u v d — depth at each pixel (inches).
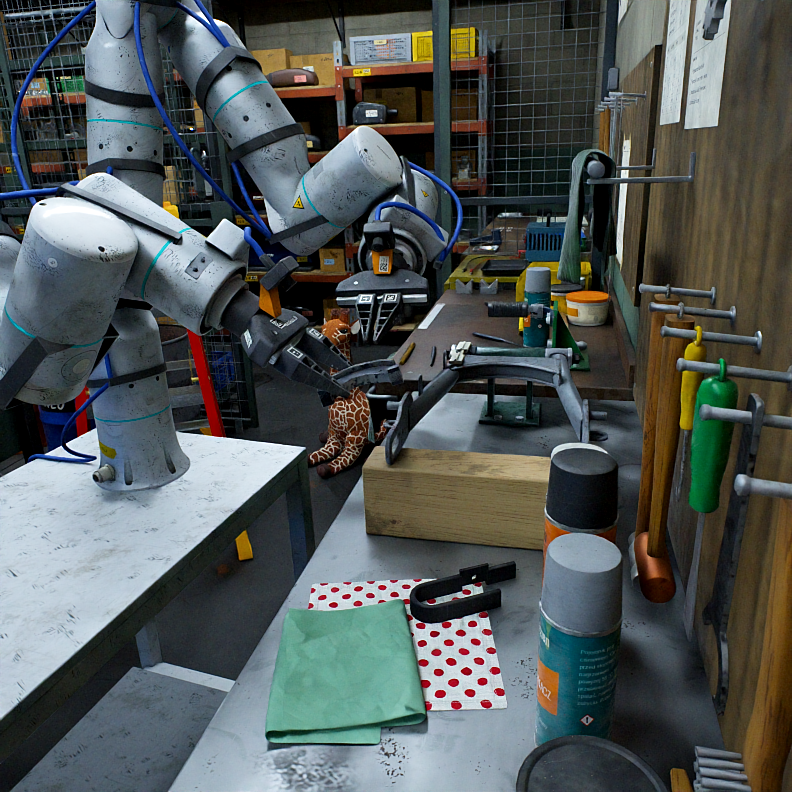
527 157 183.57
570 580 19.90
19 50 206.85
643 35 62.78
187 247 28.78
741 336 20.12
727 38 25.88
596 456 23.58
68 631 31.57
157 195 39.65
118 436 43.92
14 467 125.20
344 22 182.88
